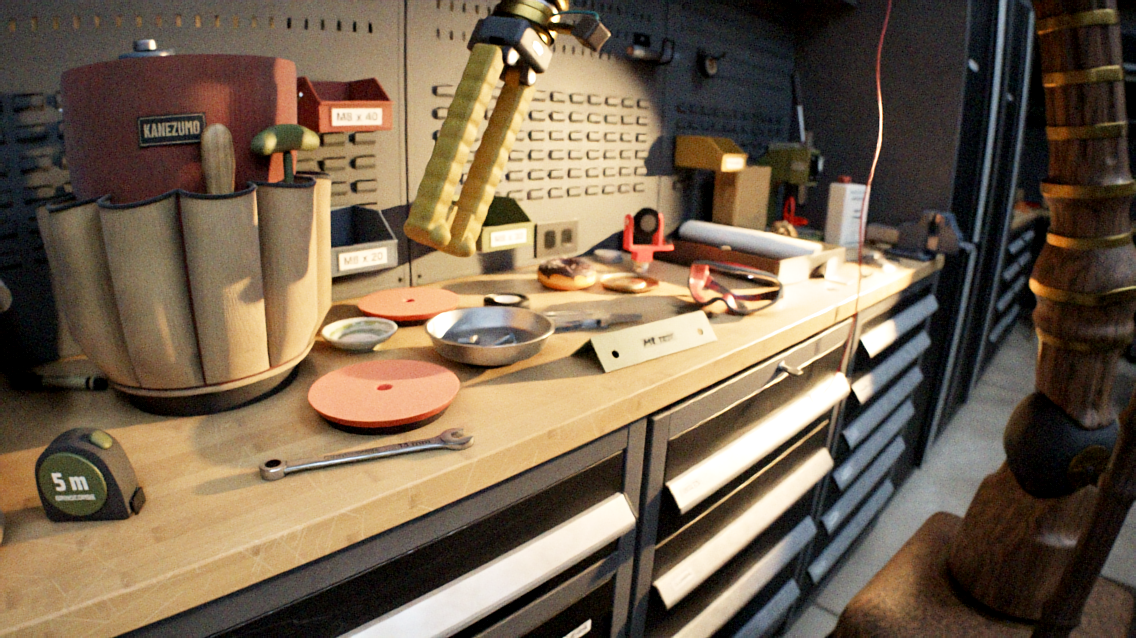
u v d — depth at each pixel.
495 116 0.608
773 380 0.922
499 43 0.572
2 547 0.339
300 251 0.559
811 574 1.378
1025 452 0.633
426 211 0.547
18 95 0.612
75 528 0.373
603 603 0.748
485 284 1.071
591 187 1.269
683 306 0.967
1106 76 0.476
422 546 0.513
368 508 0.447
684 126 1.435
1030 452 0.624
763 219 1.552
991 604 0.659
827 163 1.755
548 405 0.614
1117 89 0.478
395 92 0.920
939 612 0.676
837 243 1.539
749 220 1.522
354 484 0.465
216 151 0.468
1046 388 0.622
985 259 2.212
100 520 0.386
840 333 1.091
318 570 0.441
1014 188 2.508
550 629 0.681
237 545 0.381
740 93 1.578
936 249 1.427
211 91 0.467
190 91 0.455
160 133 0.451
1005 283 2.935
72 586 0.319
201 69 0.455
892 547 1.793
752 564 1.091
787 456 1.058
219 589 0.373
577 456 0.627
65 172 0.627
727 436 0.861
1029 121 3.985
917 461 2.086
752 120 1.650
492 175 0.607
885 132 1.602
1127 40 2.988
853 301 1.066
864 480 1.497
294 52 0.792
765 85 1.658
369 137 0.905
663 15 1.294
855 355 1.189
